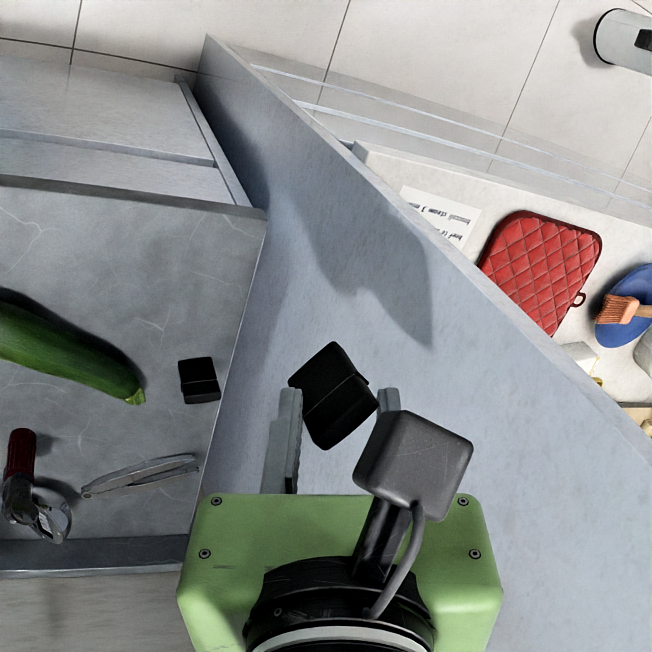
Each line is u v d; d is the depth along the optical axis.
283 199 0.624
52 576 0.651
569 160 1.246
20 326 0.456
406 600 0.165
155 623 0.656
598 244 0.662
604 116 1.699
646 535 0.210
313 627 0.155
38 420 0.568
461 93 1.485
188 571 0.177
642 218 0.843
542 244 0.623
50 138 0.632
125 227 0.485
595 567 0.231
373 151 0.498
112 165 0.601
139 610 0.663
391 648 0.150
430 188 0.541
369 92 1.042
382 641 0.151
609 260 0.702
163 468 0.660
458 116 1.207
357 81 1.165
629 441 0.225
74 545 0.686
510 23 1.406
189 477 0.702
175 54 1.180
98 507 0.677
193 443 0.669
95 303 0.517
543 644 0.251
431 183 0.538
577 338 0.774
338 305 0.481
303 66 1.103
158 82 1.070
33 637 0.578
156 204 0.485
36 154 0.564
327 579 0.164
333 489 0.466
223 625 0.173
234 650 0.182
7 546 0.645
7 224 0.442
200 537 0.189
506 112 1.569
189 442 0.666
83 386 0.565
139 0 1.083
